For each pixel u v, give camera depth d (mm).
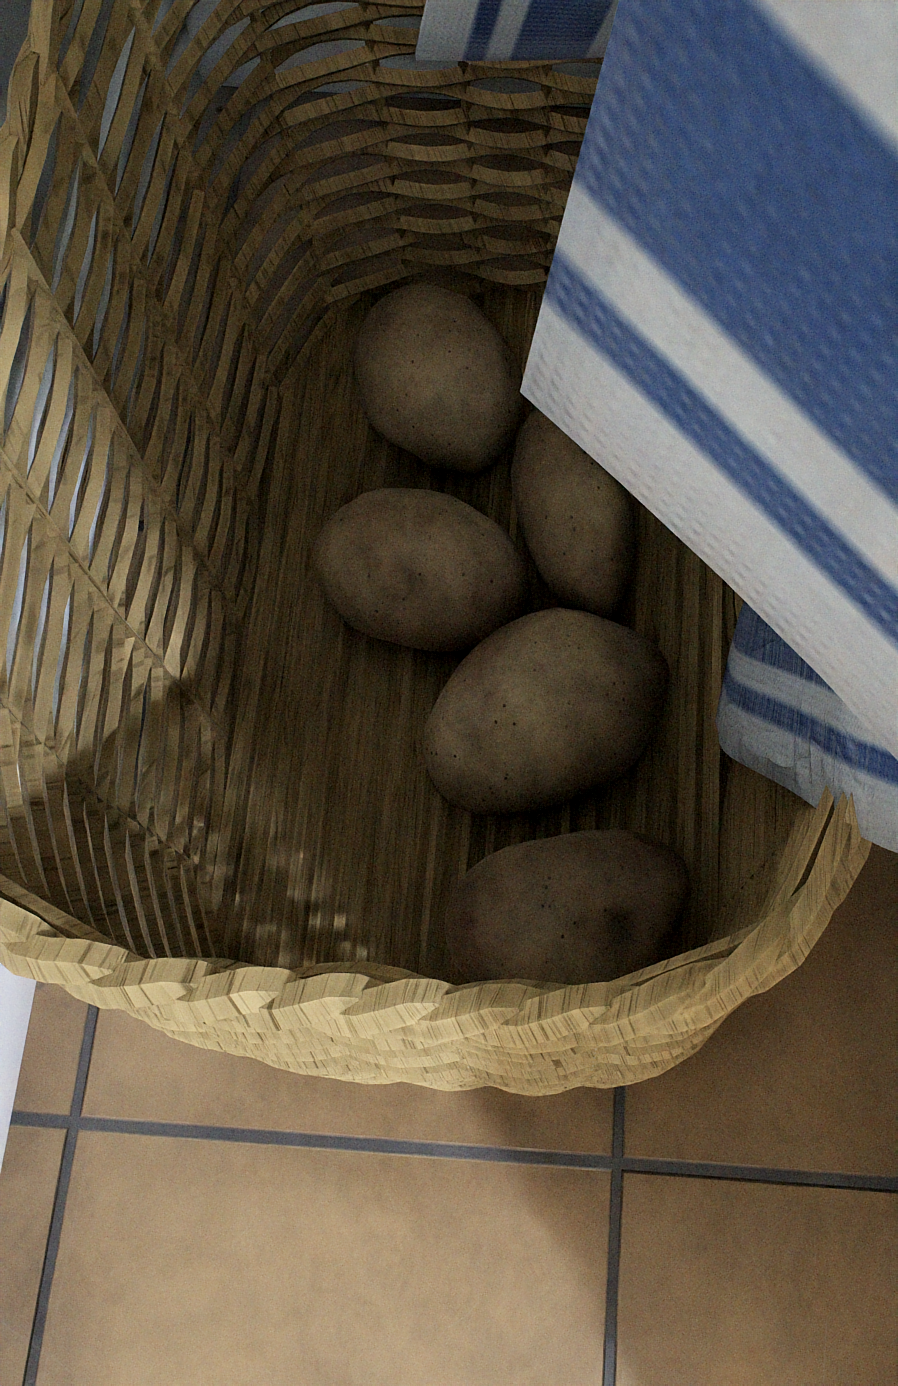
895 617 110
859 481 101
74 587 405
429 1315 457
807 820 345
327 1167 474
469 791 475
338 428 570
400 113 528
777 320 95
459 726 467
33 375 372
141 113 439
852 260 86
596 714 467
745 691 378
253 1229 467
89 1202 469
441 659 532
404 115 528
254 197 525
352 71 517
